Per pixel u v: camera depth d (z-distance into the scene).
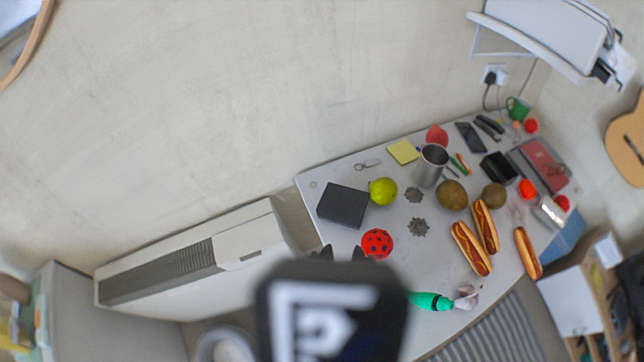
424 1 0.315
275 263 0.074
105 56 0.181
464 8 0.341
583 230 0.750
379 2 0.303
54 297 0.295
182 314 0.783
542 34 0.233
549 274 0.807
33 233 0.253
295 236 0.941
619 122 0.337
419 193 0.534
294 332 0.061
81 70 0.165
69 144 0.229
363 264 0.075
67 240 0.362
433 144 0.491
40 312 0.207
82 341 0.325
